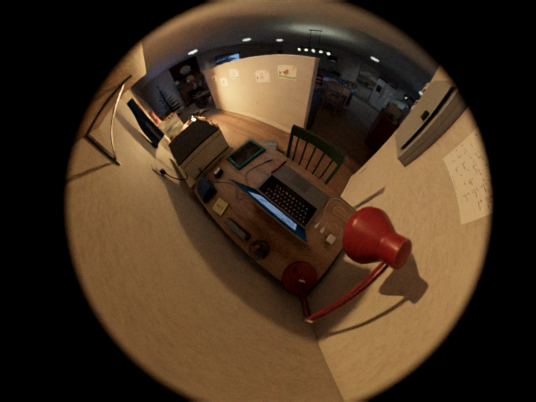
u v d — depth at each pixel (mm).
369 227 156
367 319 114
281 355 79
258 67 717
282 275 469
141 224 119
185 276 151
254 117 1813
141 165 204
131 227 83
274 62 586
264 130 1738
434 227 77
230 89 1318
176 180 542
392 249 95
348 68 1641
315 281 441
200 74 1787
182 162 441
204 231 420
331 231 524
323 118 1903
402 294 82
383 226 137
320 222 538
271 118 1613
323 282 450
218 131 501
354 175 1327
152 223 160
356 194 869
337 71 2329
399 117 942
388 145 588
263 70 753
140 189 162
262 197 483
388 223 137
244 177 609
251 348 80
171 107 2057
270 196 558
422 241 107
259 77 893
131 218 92
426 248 84
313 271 455
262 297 300
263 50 2086
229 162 643
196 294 135
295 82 790
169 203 305
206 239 379
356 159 1577
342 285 322
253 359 53
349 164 1538
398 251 84
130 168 127
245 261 502
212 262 286
